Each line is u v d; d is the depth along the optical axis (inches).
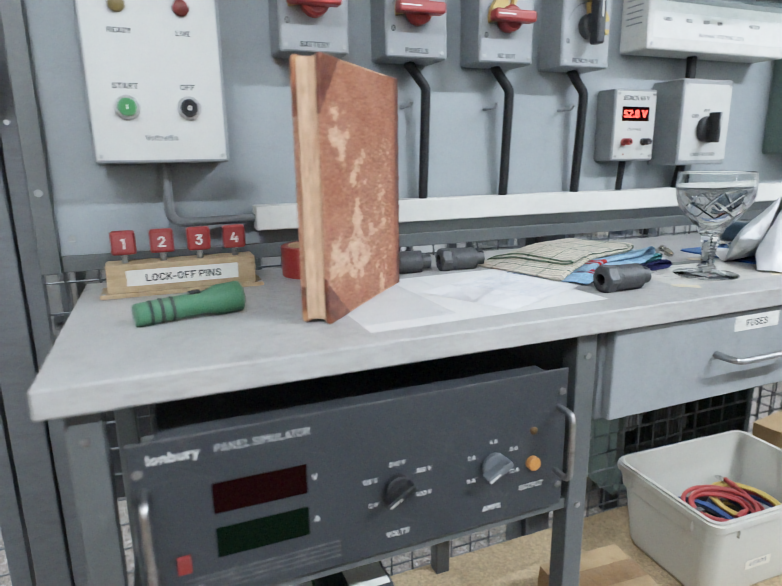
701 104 45.92
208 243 32.79
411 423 25.00
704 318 30.61
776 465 51.02
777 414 57.81
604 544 50.62
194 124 32.06
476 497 27.28
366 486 24.82
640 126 45.56
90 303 29.94
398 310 27.81
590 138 46.39
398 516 25.80
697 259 39.92
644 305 28.23
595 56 41.68
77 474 20.29
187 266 32.03
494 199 42.65
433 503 26.39
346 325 25.49
